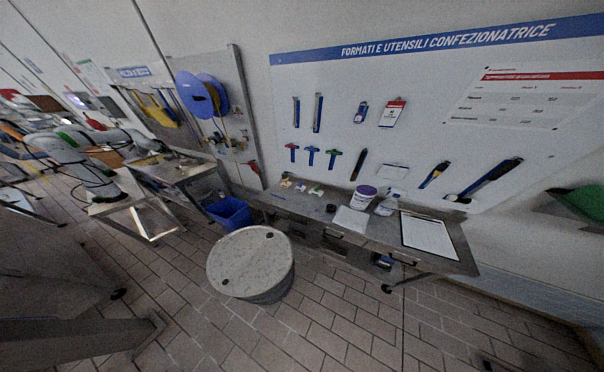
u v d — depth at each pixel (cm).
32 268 80.5
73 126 121.2
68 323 68.1
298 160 104.5
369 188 83.5
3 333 50.9
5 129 339.9
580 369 86.9
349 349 94.5
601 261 68.2
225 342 97.7
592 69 37.7
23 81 280.2
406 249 70.7
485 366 87.1
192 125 130.5
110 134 106.5
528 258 82.7
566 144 47.7
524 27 37.9
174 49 90.7
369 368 88.0
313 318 107.6
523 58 40.8
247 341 98.0
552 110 44.5
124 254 151.7
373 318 107.2
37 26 138.1
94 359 92.0
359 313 109.7
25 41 168.9
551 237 70.5
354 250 131.5
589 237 64.1
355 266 119.5
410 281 94.1
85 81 170.8
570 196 54.1
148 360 91.4
